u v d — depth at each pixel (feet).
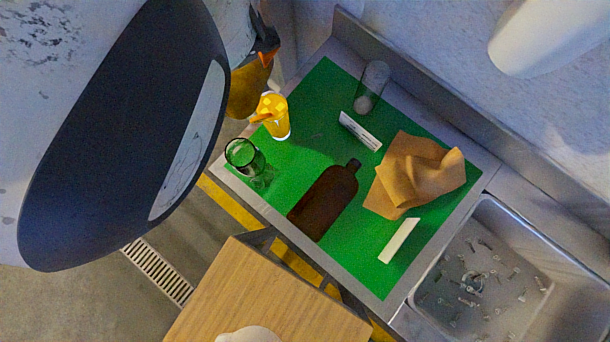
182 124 0.276
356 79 2.281
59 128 0.212
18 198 0.211
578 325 2.112
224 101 0.417
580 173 1.787
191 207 4.998
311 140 2.184
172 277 4.791
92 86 0.218
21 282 4.742
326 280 4.361
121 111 0.235
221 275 1.939
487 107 1.873
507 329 2.448
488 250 2.573
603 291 2.075
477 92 1.826
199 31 0.277
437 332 1.934
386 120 2.213
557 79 1.399
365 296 1.975
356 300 2.431
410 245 2.039
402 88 2.275
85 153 0.225
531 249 2.331
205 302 1.906
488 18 1.387
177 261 4.823
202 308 1.898
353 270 2.004
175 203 0.408
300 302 1.910
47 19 0.184
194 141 0.358
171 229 4.923
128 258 4.828
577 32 0.849
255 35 0.634
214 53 0.301
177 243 4.879
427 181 2.019
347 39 2.249
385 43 1.989
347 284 1.989
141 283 4.752
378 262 2.016
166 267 4.802
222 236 4.907
